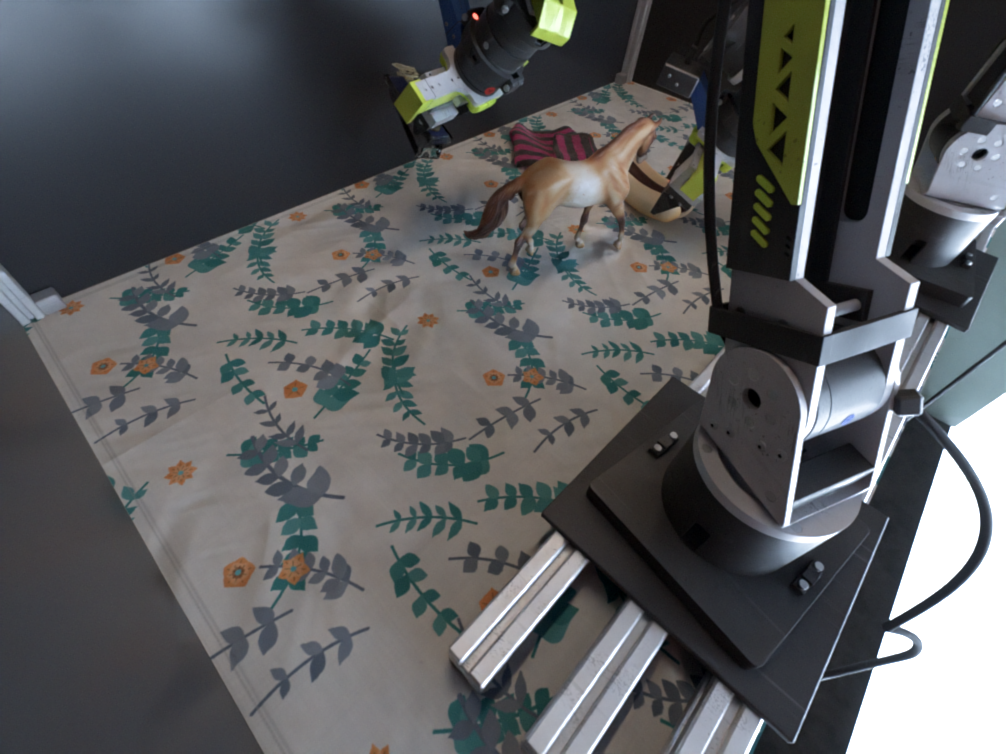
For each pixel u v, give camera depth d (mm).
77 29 397
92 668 173
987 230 644
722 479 274
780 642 283
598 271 584
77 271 496
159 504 365
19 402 303
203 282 529
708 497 281
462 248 598
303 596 330
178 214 535
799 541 260
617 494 338
